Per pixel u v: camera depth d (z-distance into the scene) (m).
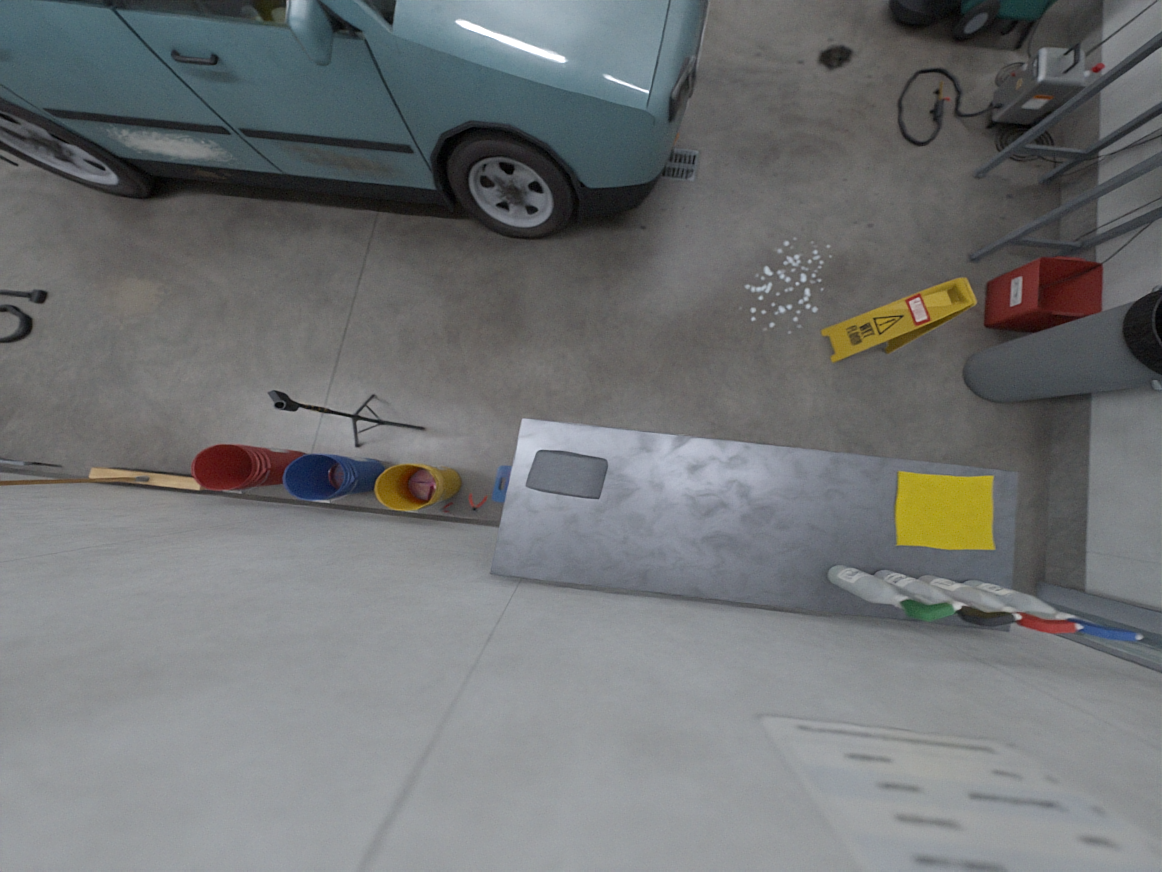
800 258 2.052
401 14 1.087
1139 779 0.488
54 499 1.351
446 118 1.338
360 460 1.744
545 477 0.972
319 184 1.804
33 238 2.049
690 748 0.456
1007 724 0.582
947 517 1.002
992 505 1.005
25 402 1.943
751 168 2.114
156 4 1.362
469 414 1.944
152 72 1.285
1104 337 1.420
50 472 1.890
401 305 2.012
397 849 0.306
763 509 1.005
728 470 1.017
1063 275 1.922
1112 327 1.402
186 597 0.706
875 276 2.041
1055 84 1.868
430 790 0.362
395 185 1.749
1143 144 1.798
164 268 2.032
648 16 1.246
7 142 1.737
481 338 1.992
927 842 0.364
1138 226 1.693
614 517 1.001
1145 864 0.365
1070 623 0.726
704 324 2.005
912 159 2.124
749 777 0.421
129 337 1.986
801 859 0.334
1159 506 1.537
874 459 1.022
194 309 2.005
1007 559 0.992
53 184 2.087
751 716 0.532
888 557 0.992
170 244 2.048
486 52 1.138
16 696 0.423
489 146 1.449
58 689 0.440
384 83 1.238
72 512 1.205
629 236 2.063
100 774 0.342
